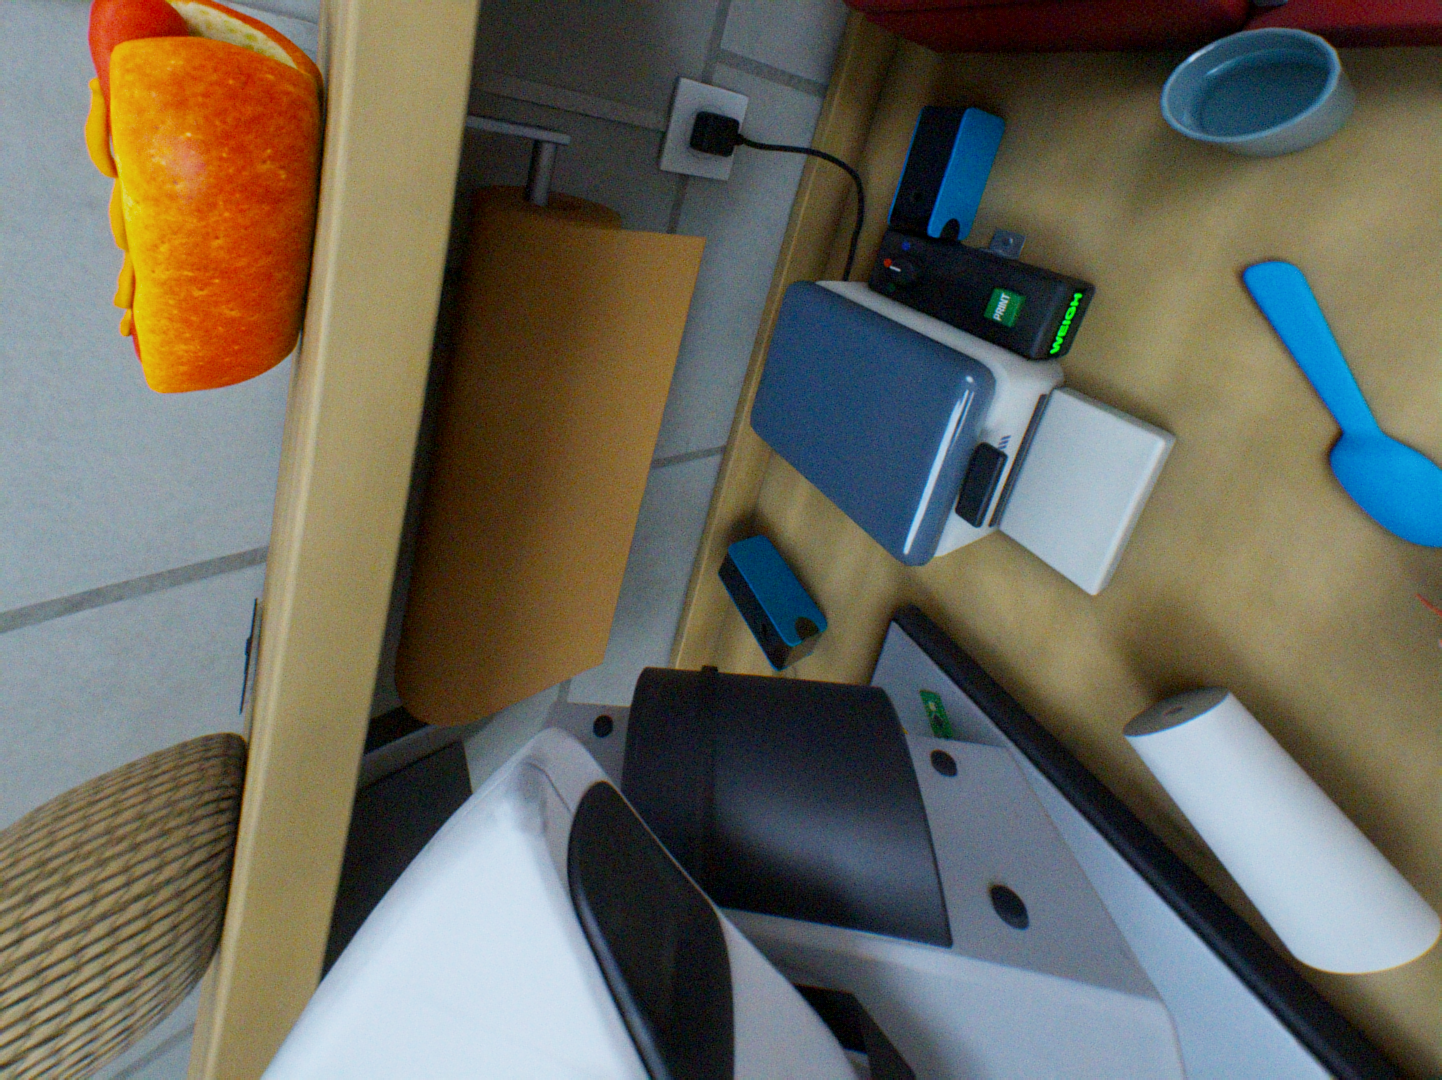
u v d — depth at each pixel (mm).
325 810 164
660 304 376
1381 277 334
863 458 432
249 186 157
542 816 87
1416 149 329
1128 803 412
